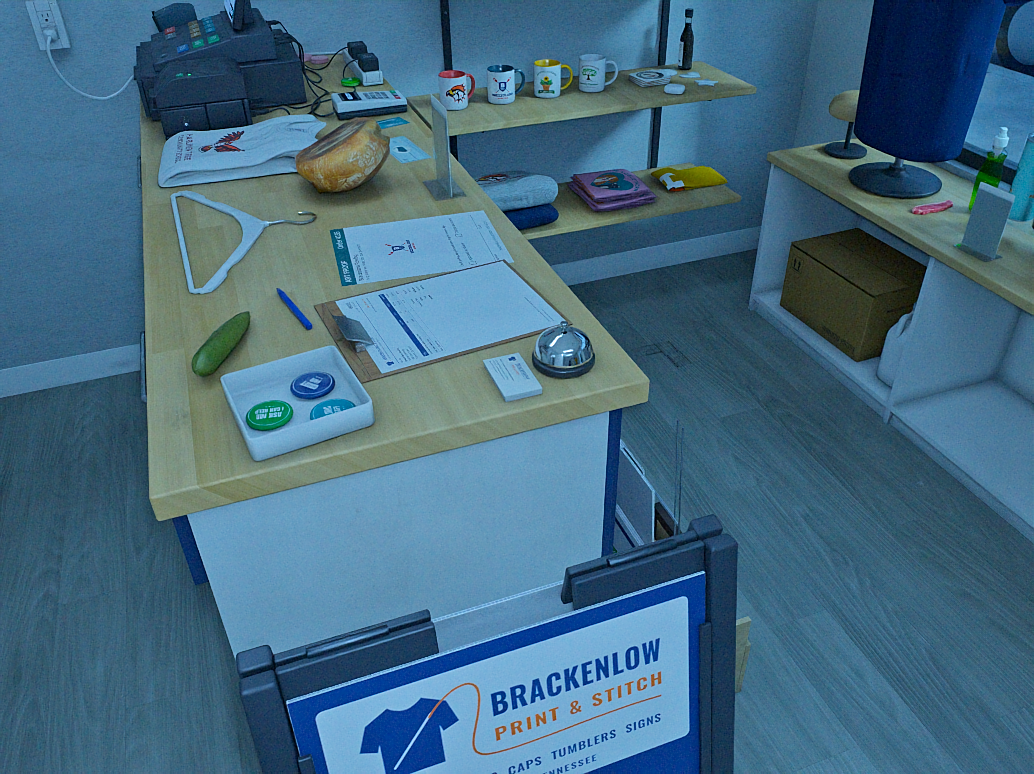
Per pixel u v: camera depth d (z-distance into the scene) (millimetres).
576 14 2700
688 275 3301
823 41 2997
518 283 1321
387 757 881
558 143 2921
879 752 1676
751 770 1650
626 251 3267
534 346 1136
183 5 2237
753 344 2891
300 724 828
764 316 3023
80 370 2753
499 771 942
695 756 1047
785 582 2034
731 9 2878
